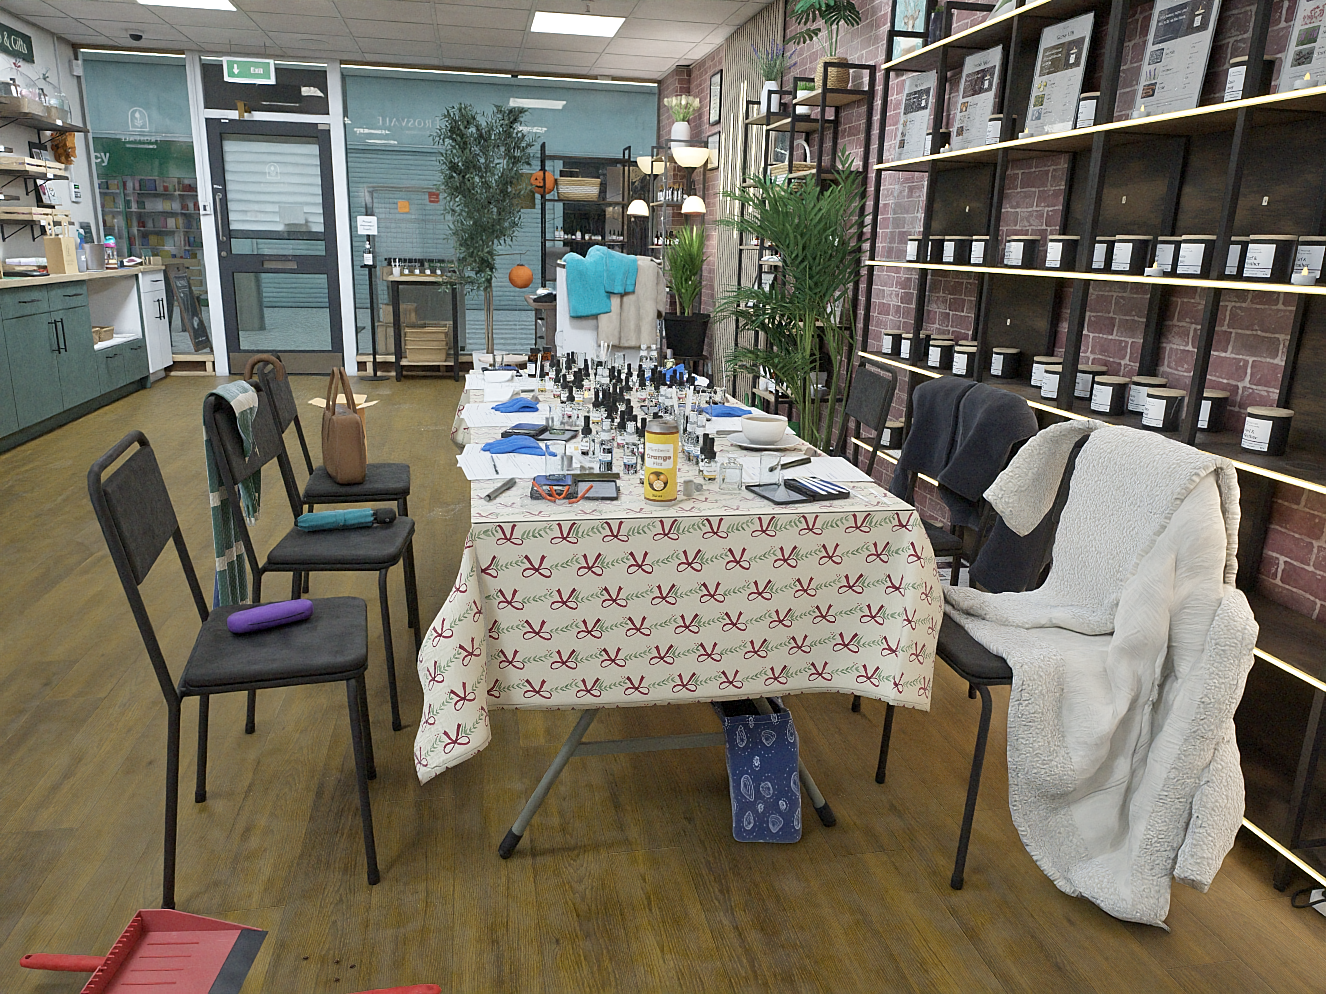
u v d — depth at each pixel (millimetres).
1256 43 1822
